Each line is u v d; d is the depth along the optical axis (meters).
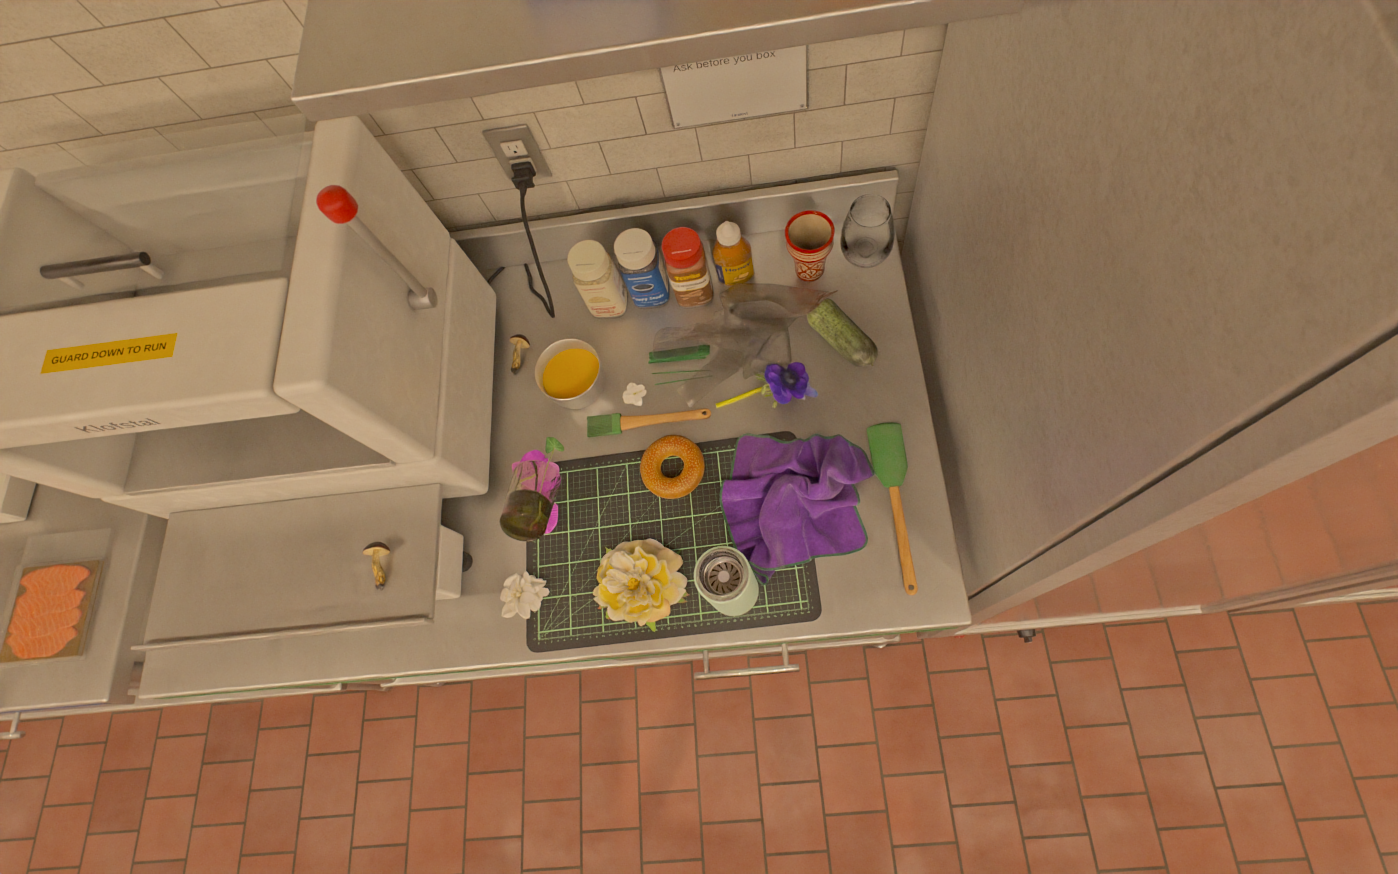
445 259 1.106
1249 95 0.393
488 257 1.320
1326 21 0.337
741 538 1.115
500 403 1.254
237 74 0.962
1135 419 0.560
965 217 0.954
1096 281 0.599
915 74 1.049
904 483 1.122
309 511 1.100
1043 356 0.735
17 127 1.015
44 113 0.996
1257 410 0.420
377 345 0.887
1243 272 0.415
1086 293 0.621
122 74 0.948
